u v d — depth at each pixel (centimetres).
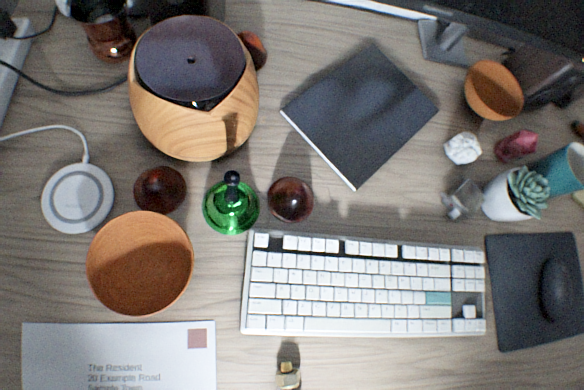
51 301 35.9
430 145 53.1
